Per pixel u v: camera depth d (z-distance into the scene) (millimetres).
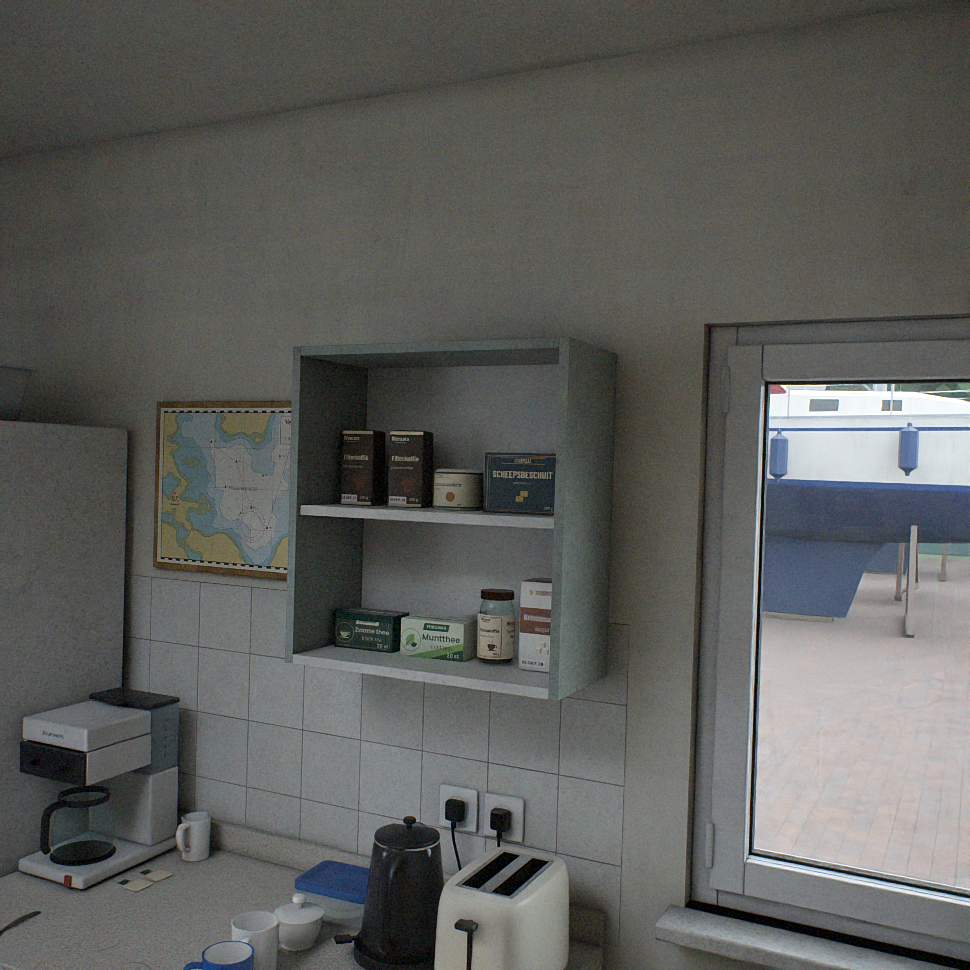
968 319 1625
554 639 1653
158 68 1974
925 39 1620
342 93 2077
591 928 1864
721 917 1766
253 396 2238
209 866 2169
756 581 1777
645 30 1740
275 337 2209
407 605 2049
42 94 2134
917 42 1625
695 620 1802
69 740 2036
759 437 1757
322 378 1947
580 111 1887
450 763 2014
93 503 2279
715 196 1773
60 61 1953
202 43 1849
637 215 1837
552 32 1759
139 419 2392
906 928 1650
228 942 1639
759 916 1775
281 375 2203
